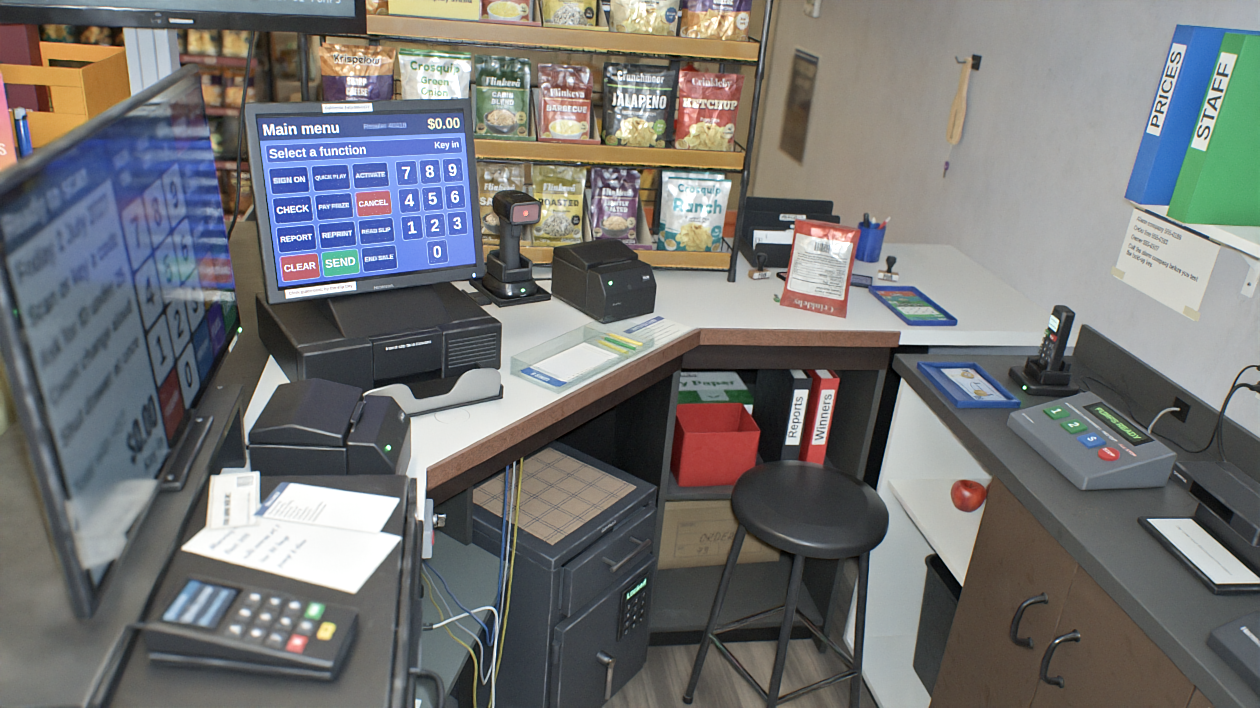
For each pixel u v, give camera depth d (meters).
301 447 1.284
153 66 1.481
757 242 2.479
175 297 1.155
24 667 0.847
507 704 2.160
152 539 1.027
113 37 4.804
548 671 2.052
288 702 0.860
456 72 2.080
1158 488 1.683
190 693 0.859
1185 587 1.416
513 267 1.836
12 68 1.437
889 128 3.211
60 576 0.960
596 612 2.092
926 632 2.285
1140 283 2.028
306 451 1.286
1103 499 1.631
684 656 2.486
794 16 4.124
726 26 2.119
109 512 0.920
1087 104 2.207
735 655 2.506
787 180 4.187
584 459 2.297
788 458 2.316
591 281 2.010
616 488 2.190
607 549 2.049
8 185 0.754
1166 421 1.929
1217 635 1.270
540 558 1.948
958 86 2.718
